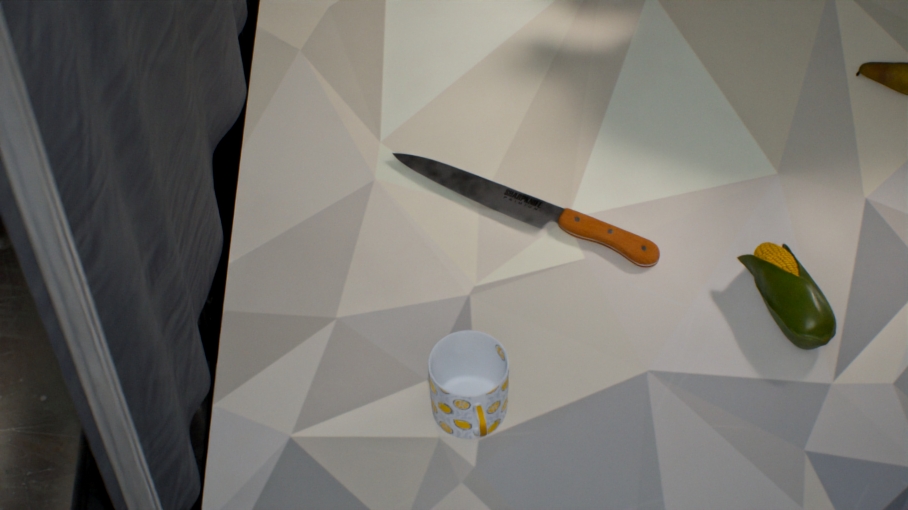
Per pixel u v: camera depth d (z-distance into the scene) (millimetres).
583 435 1683
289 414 1709
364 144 1937
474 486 1650
